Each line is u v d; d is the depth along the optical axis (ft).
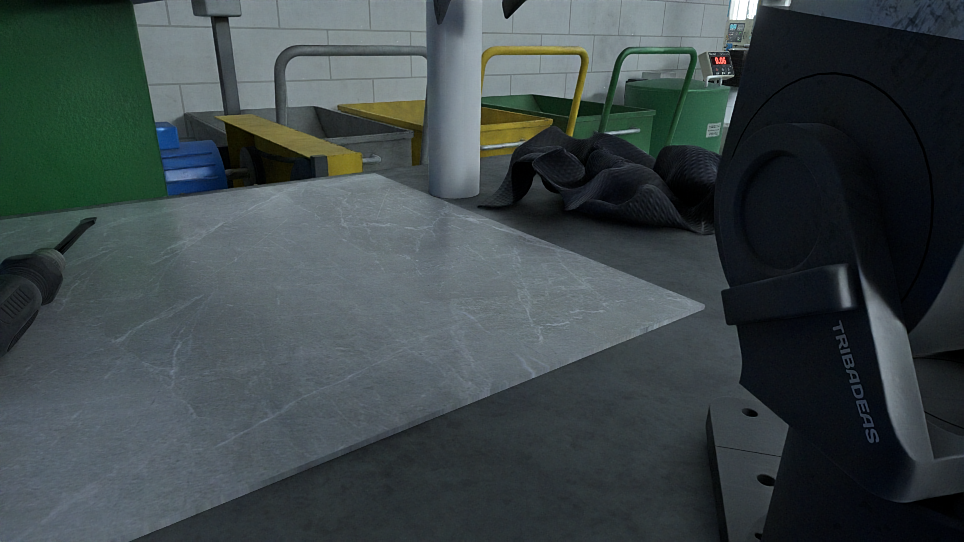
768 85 0.427
